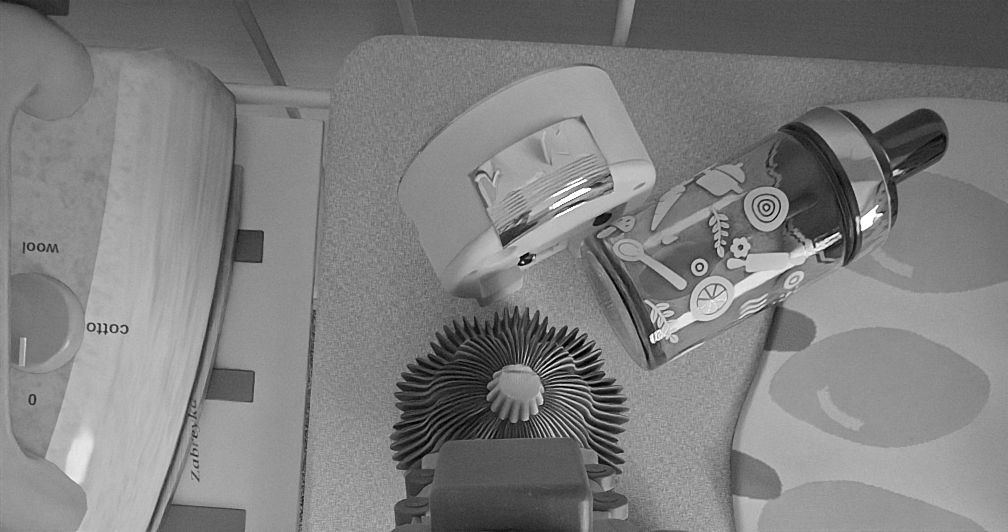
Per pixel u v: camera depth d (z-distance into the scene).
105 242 0.369
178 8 0.515
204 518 0.446
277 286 0.443
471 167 0.331
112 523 0.407
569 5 0.482
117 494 0.402
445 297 0.428
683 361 0.425
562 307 0.426
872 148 0.355
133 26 0.540
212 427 0.447
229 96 0.414
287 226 0.441
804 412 0.423
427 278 0.428
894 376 0.421
